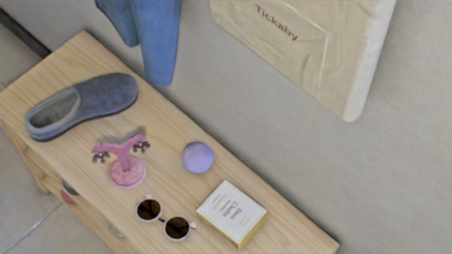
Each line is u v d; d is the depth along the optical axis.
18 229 1.999
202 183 1.550
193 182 1.552
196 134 1.608
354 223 1.386
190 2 1.253
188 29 1.336
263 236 1.491
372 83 1.008
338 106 0.977
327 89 0.967
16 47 2.289
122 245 1.699
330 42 0.884
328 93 0.973
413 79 0.933
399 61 0.929
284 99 1.242
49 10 1.893
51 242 1.979
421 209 1.155
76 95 1.641
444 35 0.835
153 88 1.668
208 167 1.532
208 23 1.257
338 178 1.300
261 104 1.325
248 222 1.470
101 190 1.546
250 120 1.414
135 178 1.544
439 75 0.890
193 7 1.258
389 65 0.950
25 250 1.970
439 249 1.205
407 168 1.098
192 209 1.522
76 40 1.734
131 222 1.510
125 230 1.502
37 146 1.599
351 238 1.448
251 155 1.541
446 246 1.180
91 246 1.972
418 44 0.878
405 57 0.914
